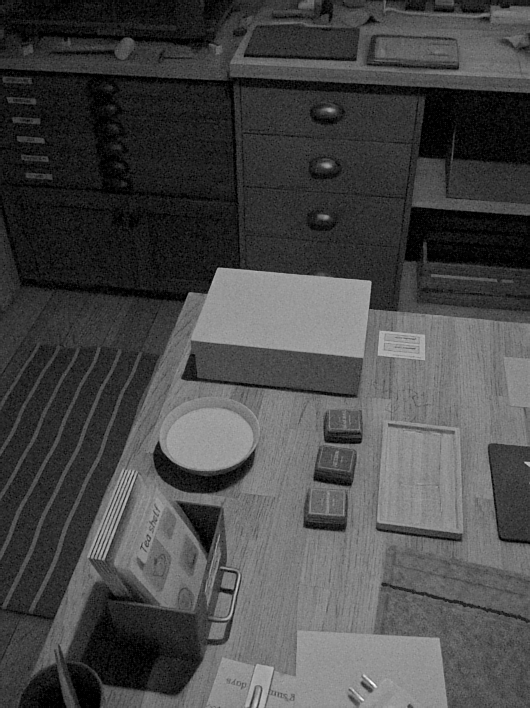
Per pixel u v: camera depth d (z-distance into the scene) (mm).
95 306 2685
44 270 2651
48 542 1926
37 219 2513
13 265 2695
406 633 791
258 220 2337
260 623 806
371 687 748
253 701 725
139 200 2398
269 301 1111
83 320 2625
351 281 1147
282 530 896
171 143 2270
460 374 1098
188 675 764
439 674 757
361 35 2144
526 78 1892
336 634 790
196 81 2133
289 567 857
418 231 2856
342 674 758
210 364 1075
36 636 1740
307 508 904
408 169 2145
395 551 867
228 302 1110
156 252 2528
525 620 801
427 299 2504
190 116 2204
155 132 2256
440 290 2558
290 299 1114
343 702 737
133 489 761
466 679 754
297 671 761
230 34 2281
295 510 918
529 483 937
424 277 2451
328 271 2414
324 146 2142
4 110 2293
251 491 940
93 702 724
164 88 2161
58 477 2088
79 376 2399
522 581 836
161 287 2614
